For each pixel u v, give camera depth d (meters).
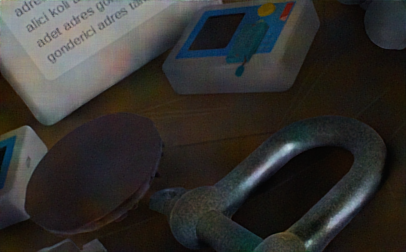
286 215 0.316
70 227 0.347
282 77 0.378
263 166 0.323
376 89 0.354
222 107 0.400
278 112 0.375
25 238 0.387
